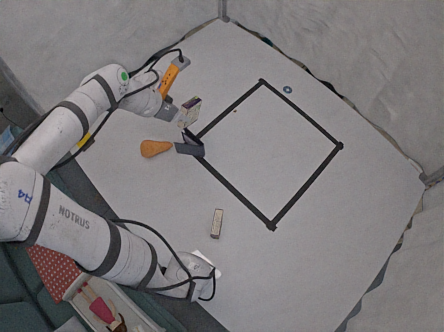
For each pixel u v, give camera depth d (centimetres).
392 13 66.3
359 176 100.2
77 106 37.9
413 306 53.3
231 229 92.7
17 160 28.3
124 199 95.4
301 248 90.6
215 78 114.6
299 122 107.8
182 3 106.3
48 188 27.9
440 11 50.3
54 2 60.0
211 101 110.3
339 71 105.7
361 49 87.0
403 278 72.7
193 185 97.9
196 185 97.9
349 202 96.5
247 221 93.8
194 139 97.6
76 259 31.1
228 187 97.9
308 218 94.3
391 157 103.5
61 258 120.4
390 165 102.2
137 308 108.1
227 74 115.5
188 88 112.5
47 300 111.7
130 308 106.0
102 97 43.6
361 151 104.0
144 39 107.2
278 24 110.3
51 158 35.2
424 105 81.2
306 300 84.1
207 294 84.7
